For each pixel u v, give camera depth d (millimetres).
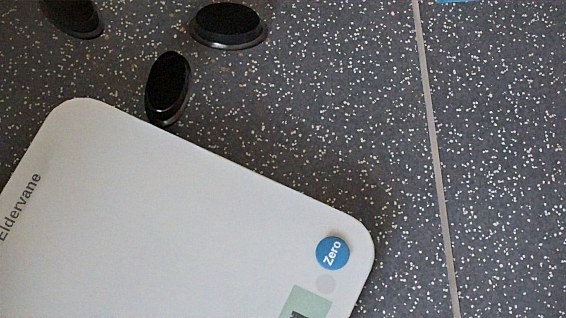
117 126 631
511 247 632
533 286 624
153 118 649
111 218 612
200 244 608
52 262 603
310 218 615
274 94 662
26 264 602
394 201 640
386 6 685
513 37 679
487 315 618
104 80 663
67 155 625
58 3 660
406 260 628
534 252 631
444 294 622
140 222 612
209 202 617
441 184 644
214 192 619
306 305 597
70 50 669
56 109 634
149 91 640
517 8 686
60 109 634
